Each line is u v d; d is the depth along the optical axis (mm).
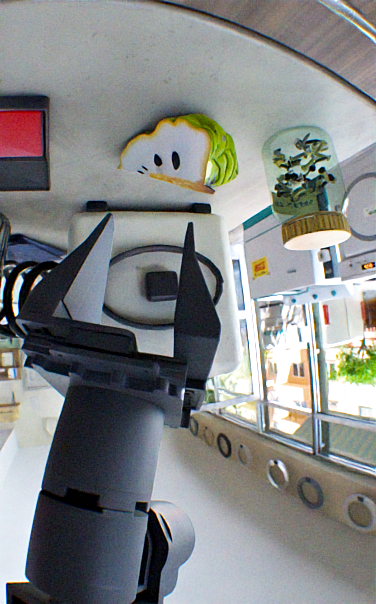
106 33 124
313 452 2870
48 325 122
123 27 122
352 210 1482
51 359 126
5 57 117
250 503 2958
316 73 169
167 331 361
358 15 84
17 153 207
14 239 421
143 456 124
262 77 176
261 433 3790
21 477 3695
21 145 198
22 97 156
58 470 109
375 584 1274
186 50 148
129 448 120
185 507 3016
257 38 141
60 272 140
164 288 341
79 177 293
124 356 123
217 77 176
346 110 210
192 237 162
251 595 1544
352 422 2444
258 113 220
